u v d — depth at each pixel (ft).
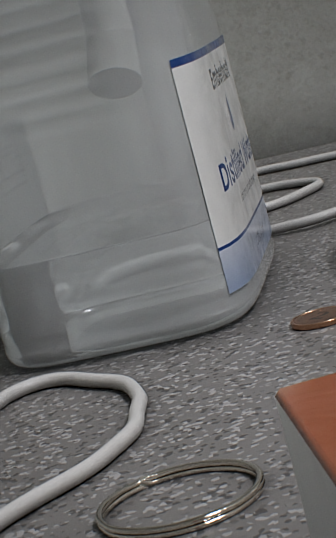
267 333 1.904
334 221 2.572
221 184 1.989
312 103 3.705
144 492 1.412
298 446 0.767
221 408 1.623
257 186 2.293
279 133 3.742
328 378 0.813
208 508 1.323
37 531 1.383
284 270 2.270
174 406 1.681
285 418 0.793
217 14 3.706
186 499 1.362
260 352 1.818
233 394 1.666
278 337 1.868
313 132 3.722
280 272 2.263
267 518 1.261
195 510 1.327
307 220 2.550
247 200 2.143
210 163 1.967
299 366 1.709
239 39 3.708
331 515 0.704
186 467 1.425
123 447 1.550
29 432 1.734
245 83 3.731
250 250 2.067
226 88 2.191
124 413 1.707
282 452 1.422
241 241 2.025
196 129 1.948
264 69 3.712
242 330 1.956
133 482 1.417
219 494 1.352
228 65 2.279
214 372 1.782
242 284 2.000
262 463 1.406
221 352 1.869
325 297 2.019
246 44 3.707
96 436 1.644
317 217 2.550
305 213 2.732
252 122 3.751
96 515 1.350
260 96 3.731
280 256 2.388
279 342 1.842
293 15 3.663
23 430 1.750
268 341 1.862
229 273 1.977
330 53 3.665
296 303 2.029
